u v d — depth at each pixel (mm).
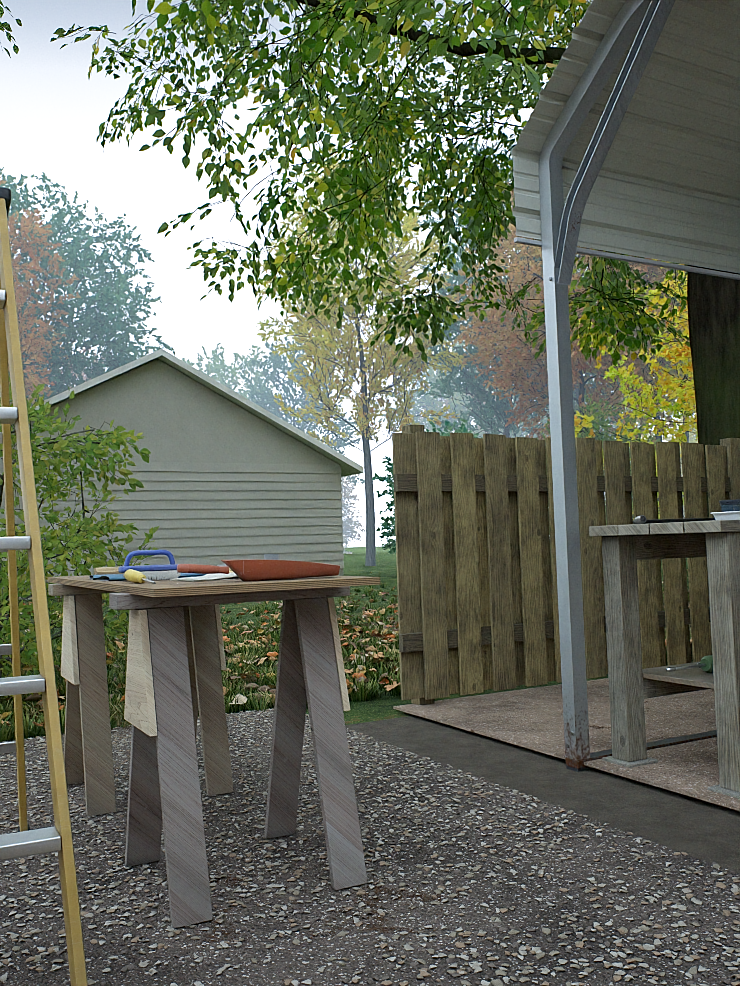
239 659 6237
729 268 3918
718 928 1842
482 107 8547
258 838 2524
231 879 2207
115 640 7949
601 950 1772
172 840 1986
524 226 3379
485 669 4659
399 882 2162
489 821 2600
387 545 24540
